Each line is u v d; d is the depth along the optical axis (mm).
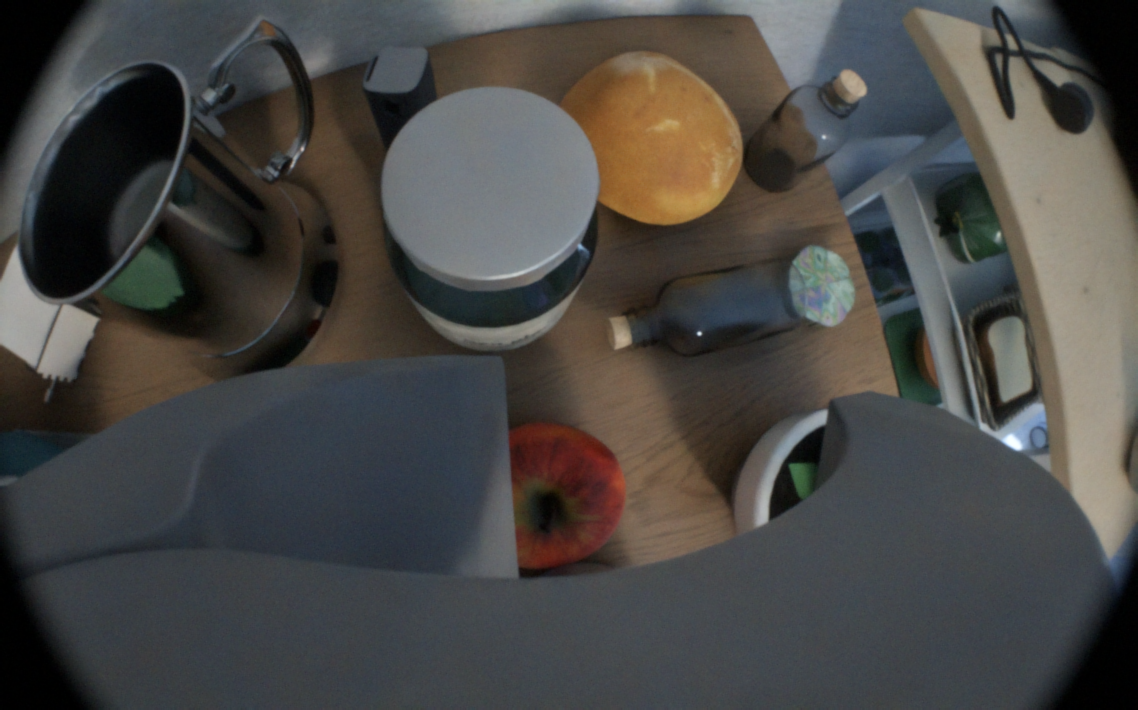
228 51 138
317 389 55
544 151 161
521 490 207
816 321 283
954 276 622
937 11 316
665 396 279
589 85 250
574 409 273
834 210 308
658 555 268
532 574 260
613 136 242
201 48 210
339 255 256
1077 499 203
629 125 238
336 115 278
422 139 157
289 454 51
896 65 420
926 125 595
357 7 238
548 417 271
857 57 403
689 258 291
